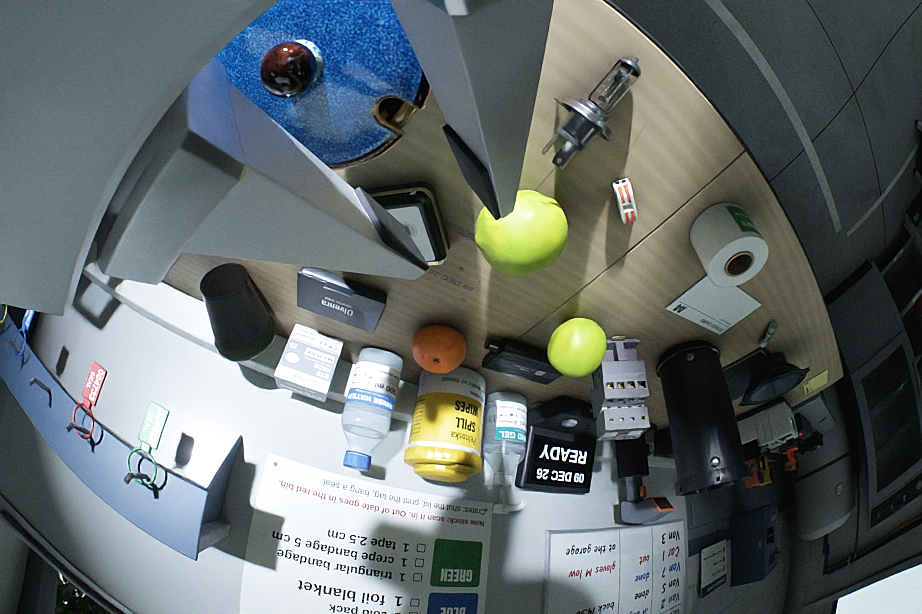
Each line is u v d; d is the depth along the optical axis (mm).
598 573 542
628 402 368
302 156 56
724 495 995
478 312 390
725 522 912
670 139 206
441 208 279
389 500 464
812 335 376
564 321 391
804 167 875
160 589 167
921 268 612
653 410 611
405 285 363
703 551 752
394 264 87
